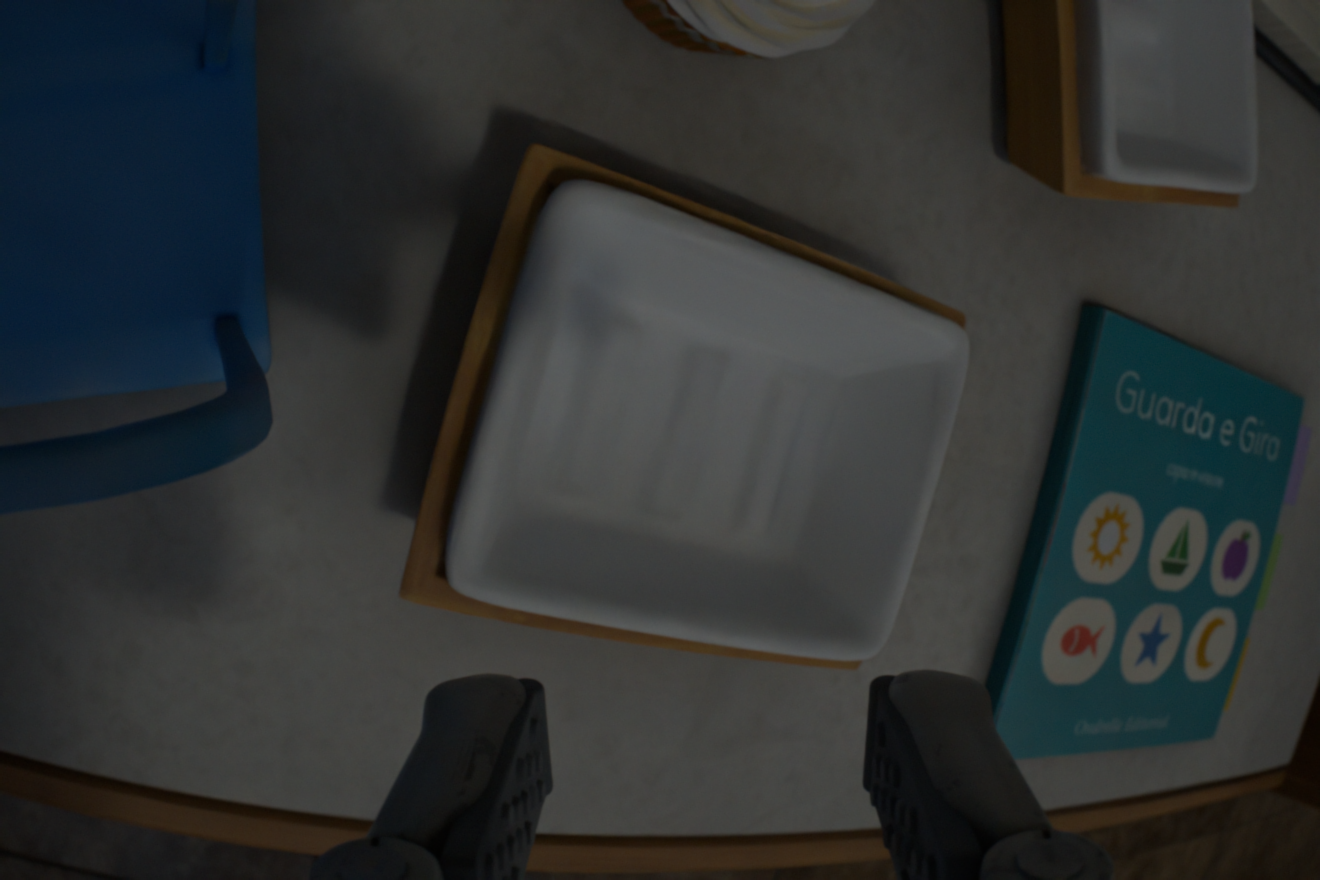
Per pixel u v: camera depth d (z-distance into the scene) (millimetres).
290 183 217
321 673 229
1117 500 345
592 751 265
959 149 307
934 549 316
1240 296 389
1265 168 394
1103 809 380
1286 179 404
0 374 172
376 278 229
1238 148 311
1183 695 383
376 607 235
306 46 216
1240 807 1907
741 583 242
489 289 205
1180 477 363
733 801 289
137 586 205
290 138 216
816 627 239
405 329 234
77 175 178
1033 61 292
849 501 256
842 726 306
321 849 229
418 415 237
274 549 222
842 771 308
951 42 303
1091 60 273
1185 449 363
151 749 207
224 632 216
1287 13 359
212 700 215
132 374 188
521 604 201
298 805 226
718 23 226
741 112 271
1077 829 374
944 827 83
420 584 203
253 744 220
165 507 208
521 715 104
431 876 74
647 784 274
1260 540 400
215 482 214
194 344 194
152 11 182
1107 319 333
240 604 218
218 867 920
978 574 327
